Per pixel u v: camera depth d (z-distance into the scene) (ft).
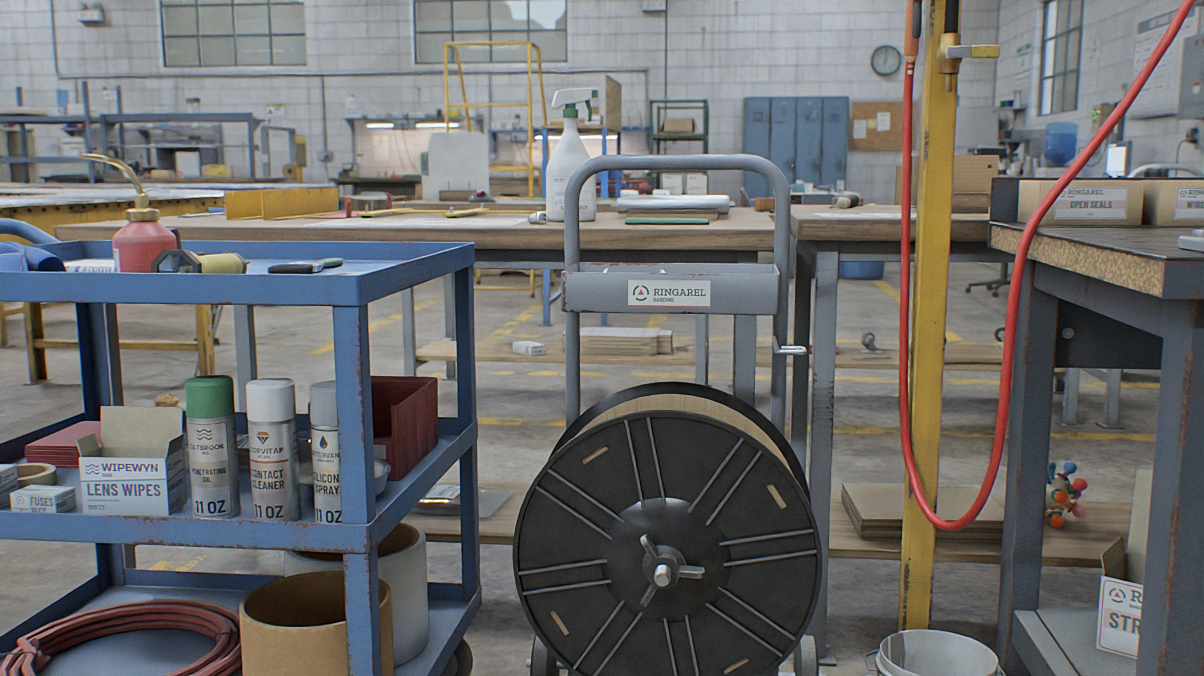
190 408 4.853
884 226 6.377
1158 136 25.841
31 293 4.512
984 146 37.996
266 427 4.779
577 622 5.253
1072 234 4.792
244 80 45.418
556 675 6.388
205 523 4.590
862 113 42.677
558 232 6.609
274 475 4.819
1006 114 40.174
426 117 44.460
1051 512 7.390
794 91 42.890
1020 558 5.959
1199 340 3.715
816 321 6.612
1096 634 5.669
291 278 4.369
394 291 4.795
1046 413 5.815
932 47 5.704
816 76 42.700
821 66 42.616
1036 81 36.855
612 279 5.111
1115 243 4.206
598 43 43.475
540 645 6.219
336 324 4.389
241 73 45.384
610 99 21.710
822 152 41.633
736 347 6.695
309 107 45.281
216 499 4.911
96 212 13.093
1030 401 5.814
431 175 14.458
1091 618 5.871
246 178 32.520
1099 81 30.060
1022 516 5.920
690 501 5.088
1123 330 5.840
